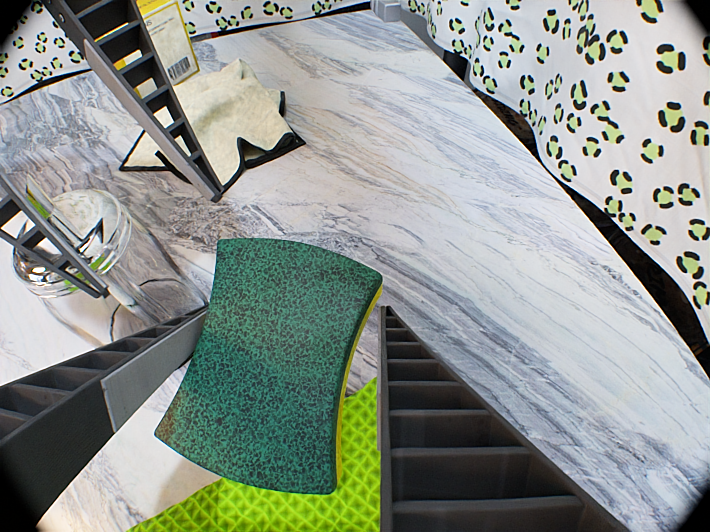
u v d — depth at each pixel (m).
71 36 0.115
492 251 0.294
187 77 0.451
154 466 0.208
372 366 0.243
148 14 0.367
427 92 0.423
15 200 0.096
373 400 0.220
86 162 0.367
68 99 0.446
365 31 0.518
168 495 0.199
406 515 0.050
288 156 0.362
